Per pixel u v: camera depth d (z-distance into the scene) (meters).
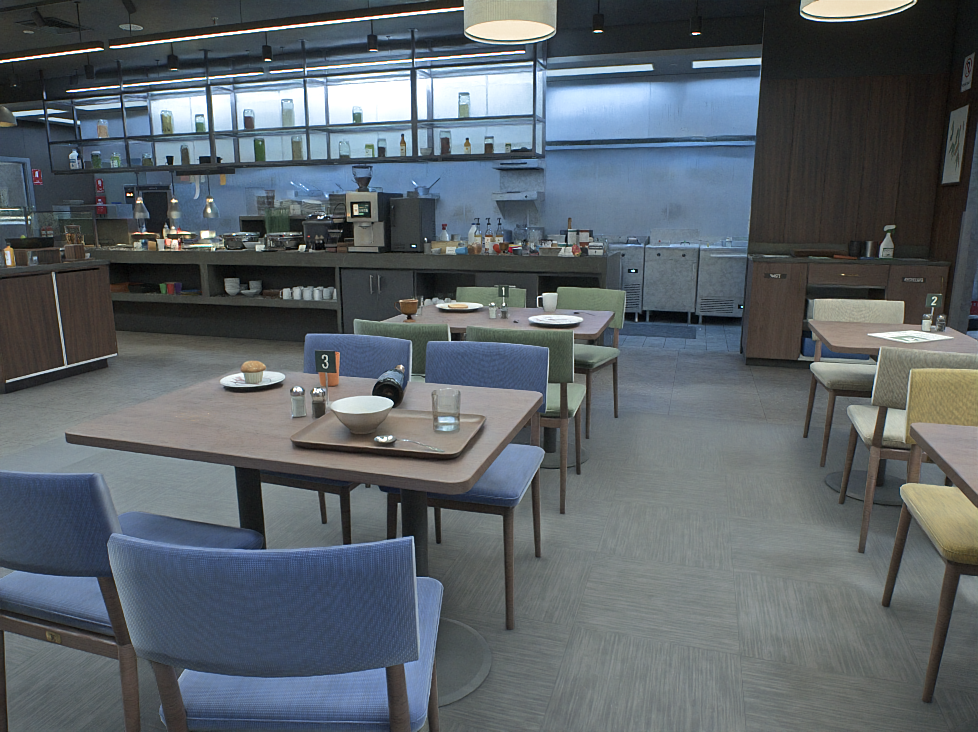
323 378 2.109
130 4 4.724
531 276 5.763
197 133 7.255
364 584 0.959
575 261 5.599
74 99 8.193
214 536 1.701
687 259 7.668
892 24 5.306
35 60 7.304
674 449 3.687
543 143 6.554
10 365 4.808
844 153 5.606
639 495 3.087
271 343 6.760
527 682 1.850
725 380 5.206
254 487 1.975
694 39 6.003
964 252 4.869
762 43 5.689
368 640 0.998
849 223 5.706
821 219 5.766
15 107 8.594
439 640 2.004
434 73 6.884
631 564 2.477
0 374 4.760
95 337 5.503
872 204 5.622
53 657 1.942
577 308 4.262
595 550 2.583
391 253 6.127
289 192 9.645
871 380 3.285
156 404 1.919
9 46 6.670
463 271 5.963
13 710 1.725
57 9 5.514
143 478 3.293
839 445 3.732
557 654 1.969
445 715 1.727
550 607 2.208
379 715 1.107
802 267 5.368
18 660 1.925
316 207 6.976
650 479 3.272
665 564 2.475
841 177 5.651
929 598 2.230
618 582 2.356
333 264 6.296
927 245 5.559
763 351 5.594
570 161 8.588
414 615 1.007
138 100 7.875
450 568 2.456
